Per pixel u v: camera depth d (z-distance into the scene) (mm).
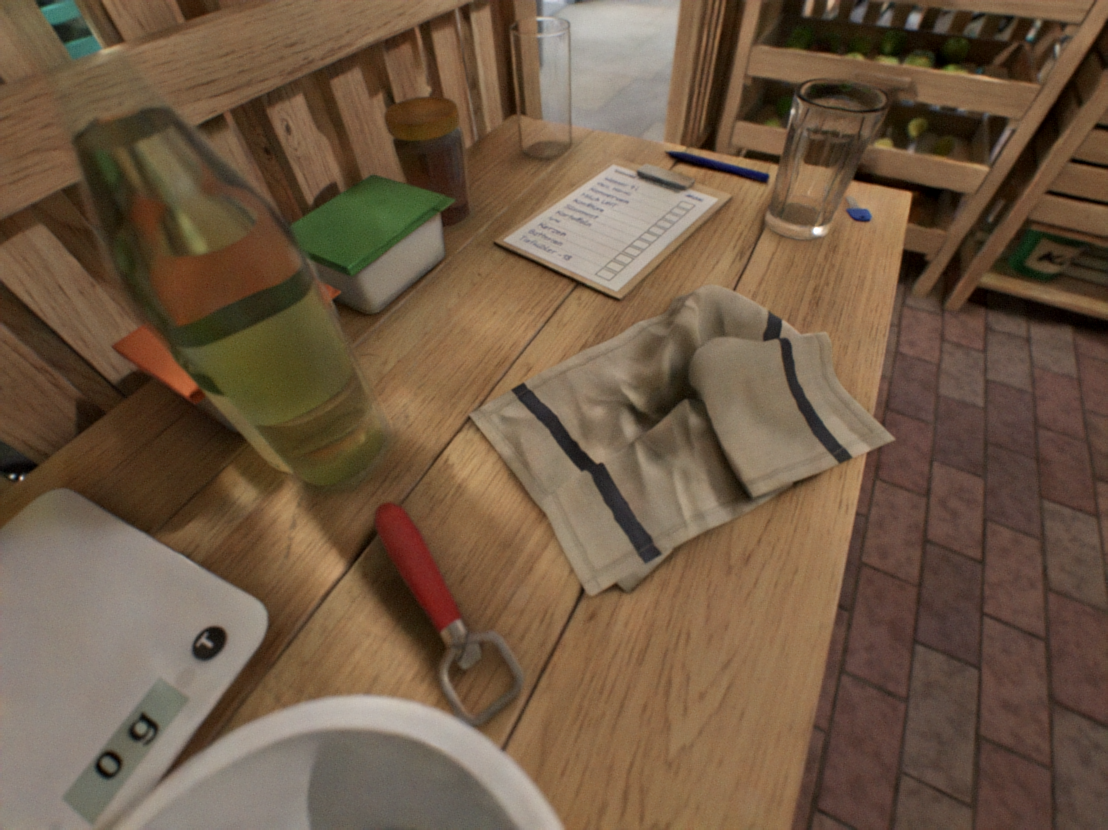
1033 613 1020
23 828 221
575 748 251
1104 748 867
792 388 377
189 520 340
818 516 326
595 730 256
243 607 284
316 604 302
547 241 526
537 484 344
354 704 193
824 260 497
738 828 229
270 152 604
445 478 354
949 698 932
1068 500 1176
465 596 302
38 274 365
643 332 435
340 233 440
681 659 275
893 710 925
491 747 184
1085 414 1335
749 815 231
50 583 296
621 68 3120
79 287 391
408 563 290
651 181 598
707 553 313
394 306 476
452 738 184
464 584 306
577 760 248
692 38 1359
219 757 182
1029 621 1010
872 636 1008
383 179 500
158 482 361
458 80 682
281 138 495
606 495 336
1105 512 1152
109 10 346
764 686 265
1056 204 1284
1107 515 1147
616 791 239
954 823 816
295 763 200
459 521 333
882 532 1147
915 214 1590
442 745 183
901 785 853
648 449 357
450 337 446
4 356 344
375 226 445
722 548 315
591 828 231
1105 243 1299
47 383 372
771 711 258
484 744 184
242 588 309
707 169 623
